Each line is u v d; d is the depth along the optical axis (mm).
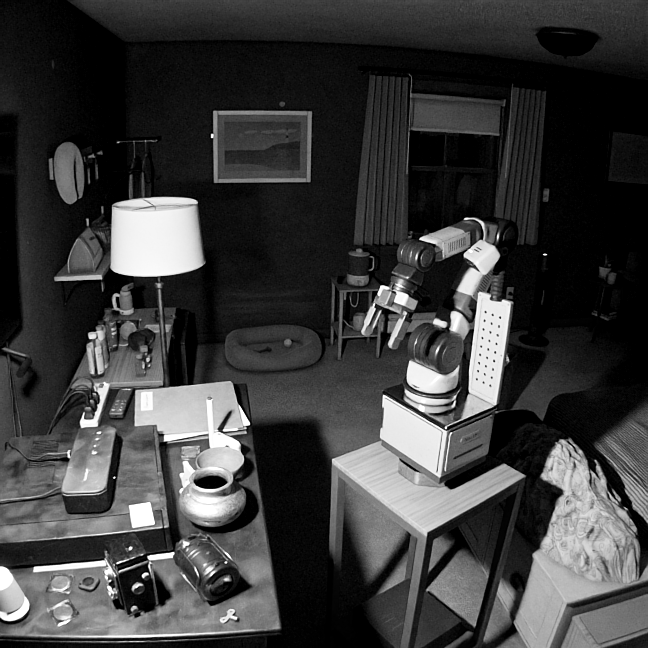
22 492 1181
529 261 5149
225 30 3557
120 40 3755
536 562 1862
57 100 2270
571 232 5129
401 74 4392
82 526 1097
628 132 4870
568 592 1686
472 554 2532
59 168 2162
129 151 4227
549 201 4985
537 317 5056
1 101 1616
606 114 4797
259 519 1275
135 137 4201
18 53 1731
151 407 1668
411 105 4503
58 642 904
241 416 1673
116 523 1117
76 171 2352
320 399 3974
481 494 1559
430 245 1396
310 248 4748
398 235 4693
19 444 1363
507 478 1630
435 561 2494
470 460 1571
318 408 3853
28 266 1948
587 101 4725
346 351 4773
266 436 3500
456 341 1534
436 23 3059
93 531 1087
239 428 1624
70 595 1005
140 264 1870
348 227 4745
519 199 4782
